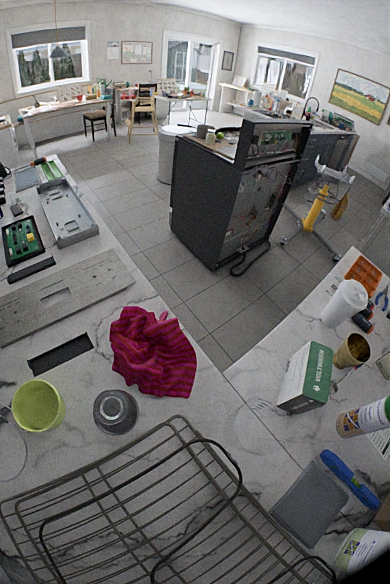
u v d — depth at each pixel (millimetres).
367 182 3890
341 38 2921
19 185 1011
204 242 1848
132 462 361
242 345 1504
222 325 1606
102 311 602
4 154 2317
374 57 2651
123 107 4807
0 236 776
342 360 474
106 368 501
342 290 519
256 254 2113
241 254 2033
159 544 254
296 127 1403
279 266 2025
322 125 3023
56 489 310
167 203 2583
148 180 2926
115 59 3982
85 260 700
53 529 251
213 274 1921
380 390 445
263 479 341
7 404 411
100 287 636
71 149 3643
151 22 3707
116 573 204
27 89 3524
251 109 2694
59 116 3876
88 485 316
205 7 3445
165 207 2528
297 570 181
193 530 265
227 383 489
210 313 1669
